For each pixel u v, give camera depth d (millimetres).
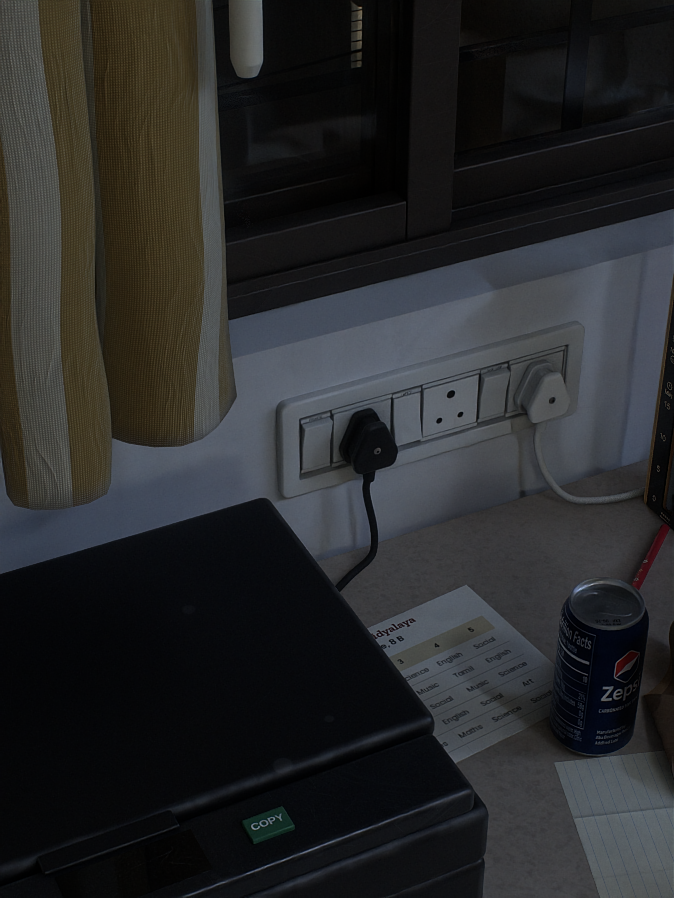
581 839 1182
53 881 965
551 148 1421
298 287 1337
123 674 1091
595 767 1235
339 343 1324
